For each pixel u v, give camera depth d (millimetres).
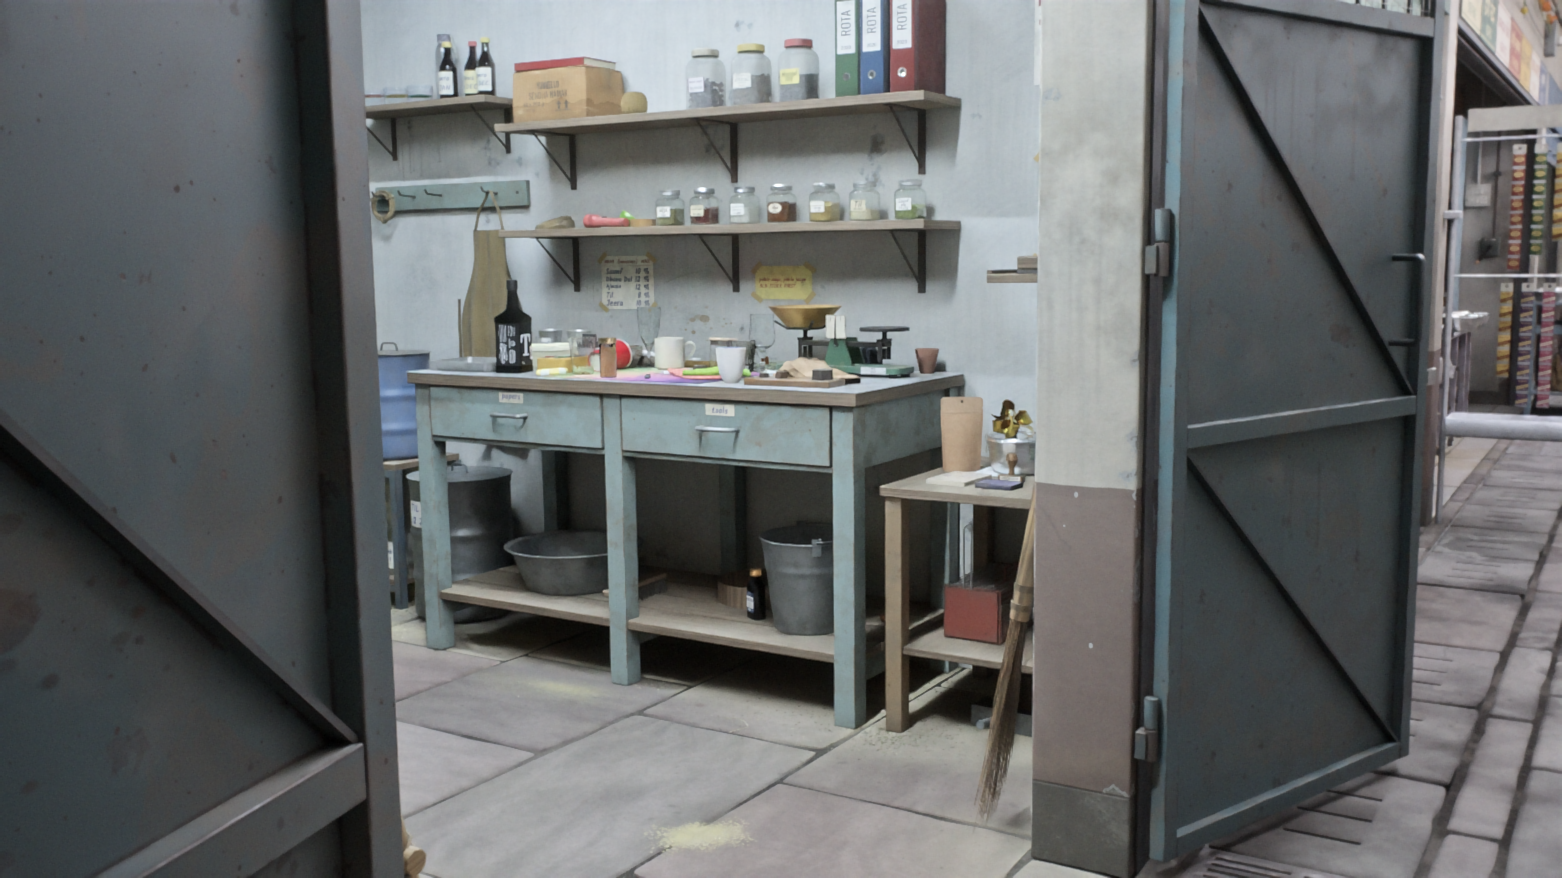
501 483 4610
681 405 3673
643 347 4502
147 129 763
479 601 4167
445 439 4157
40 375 696
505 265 4691
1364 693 3055
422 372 4145
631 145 4432
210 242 815
